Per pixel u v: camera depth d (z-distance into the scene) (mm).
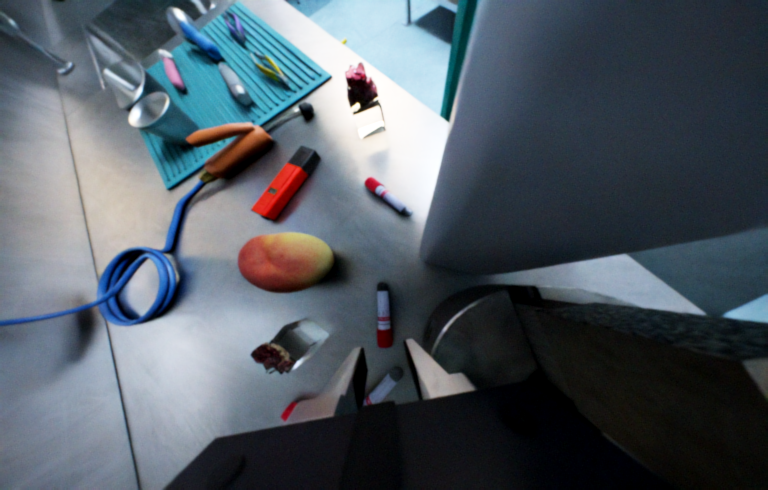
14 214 248
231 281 222
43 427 173
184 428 194
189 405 198
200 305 223
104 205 307
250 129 226
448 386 56
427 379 61
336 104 248
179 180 275
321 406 55
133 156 320
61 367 200
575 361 63
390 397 161
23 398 174
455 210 56
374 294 183
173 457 190
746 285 457
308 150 217
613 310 61
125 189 304
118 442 198
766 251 398
